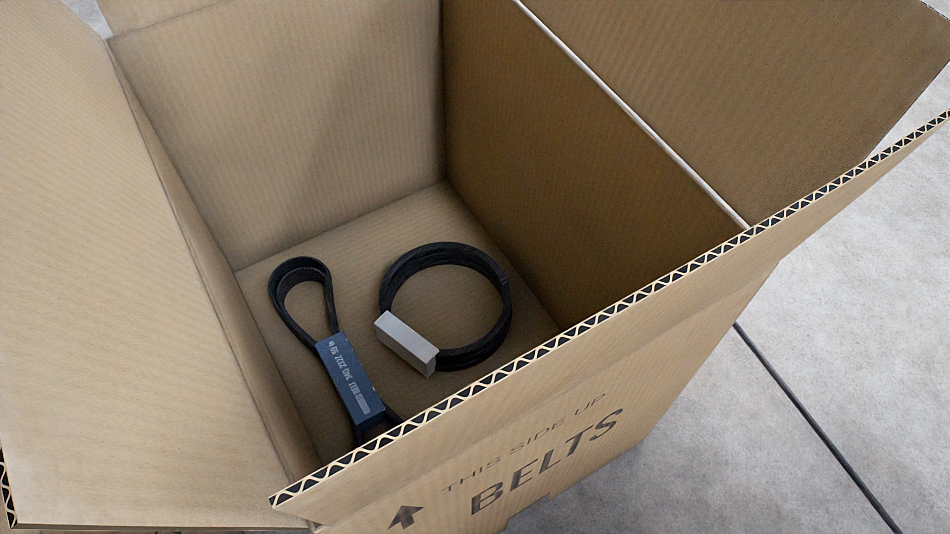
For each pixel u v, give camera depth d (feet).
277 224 2.577
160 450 0.798
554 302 2.465
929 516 2.173
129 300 0.958
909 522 2.162
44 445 0.633
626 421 1.755
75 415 0.701
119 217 1.099
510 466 1.412
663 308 0.827
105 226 1.034
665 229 1.608
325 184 2.552
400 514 1.209
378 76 2.273
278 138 2.248
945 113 0.835
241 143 2.178
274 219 2.546
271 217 2.528
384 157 2.618
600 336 0.734
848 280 2.700
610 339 0.807
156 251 1.147
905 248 2.797
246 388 1.128
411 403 2.363
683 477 2.244
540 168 2.072
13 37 1.162
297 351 2.468
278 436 1.156
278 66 2.022
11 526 0.551
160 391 0.881
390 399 2.370
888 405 2.396
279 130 2.223
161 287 1.078
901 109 1.037
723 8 1.259
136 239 1.105
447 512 1.428
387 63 2.249
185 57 1.830
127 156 1.302
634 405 1.637
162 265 1.134
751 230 0.724
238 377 1.125
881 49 1.036
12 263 0.764
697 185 1.430
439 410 0.605
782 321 2.588
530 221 2.328
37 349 0.711
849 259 2.759
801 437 2.326
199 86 1.925
